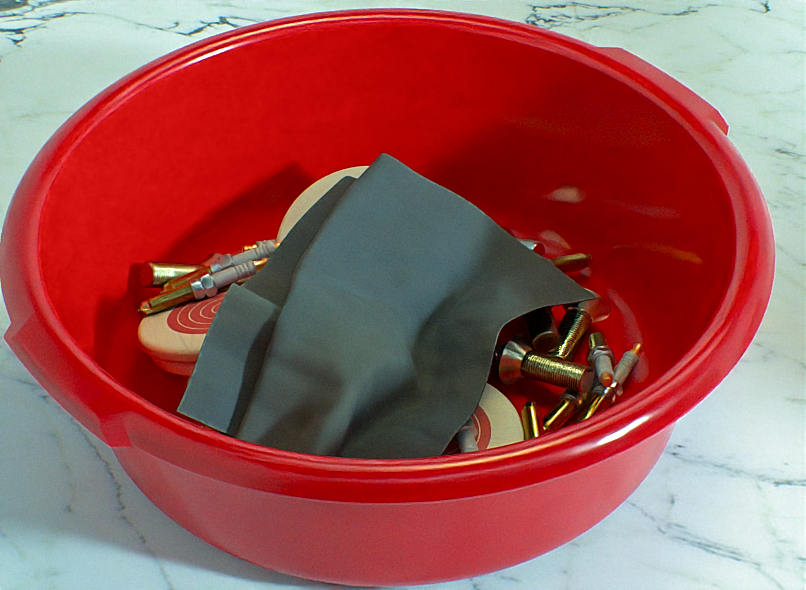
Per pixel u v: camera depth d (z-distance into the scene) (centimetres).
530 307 110.0
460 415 106.6
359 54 118.7
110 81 136.2
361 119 121.3
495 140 120.8
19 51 138.8
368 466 91.1
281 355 106.1
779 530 106.3
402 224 114.3
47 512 107.4
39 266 101.8
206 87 116.3
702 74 136.5
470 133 121.2
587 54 114.9
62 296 106.2
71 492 108.5
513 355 112.1
